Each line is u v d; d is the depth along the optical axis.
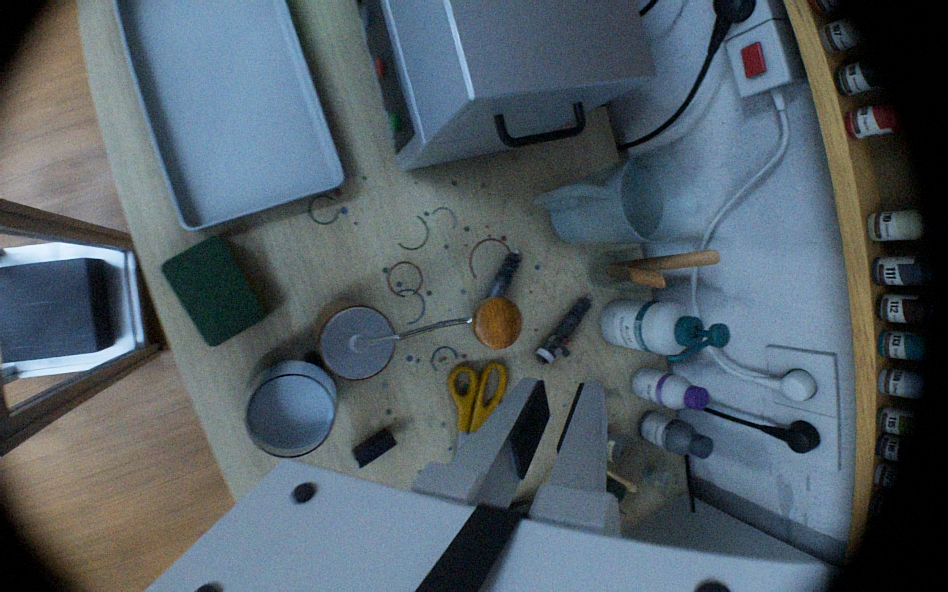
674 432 0.559
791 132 0.402
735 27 0.380
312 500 0.105
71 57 1.039
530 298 0.554
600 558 0.073
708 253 0.476
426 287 0.507
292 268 0.457
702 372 0.619
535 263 0.555
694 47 0.468
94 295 0.908
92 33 0.380
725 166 0.487
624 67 0.318
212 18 0.418
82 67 1.052
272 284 0.451
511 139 0.340
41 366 0.930
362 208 0.480
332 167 0.463
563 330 0.550
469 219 0.523
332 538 0.093
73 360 0.957
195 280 0.398
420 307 0.506
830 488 0.460
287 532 0.097
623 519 0.620
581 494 0.096
